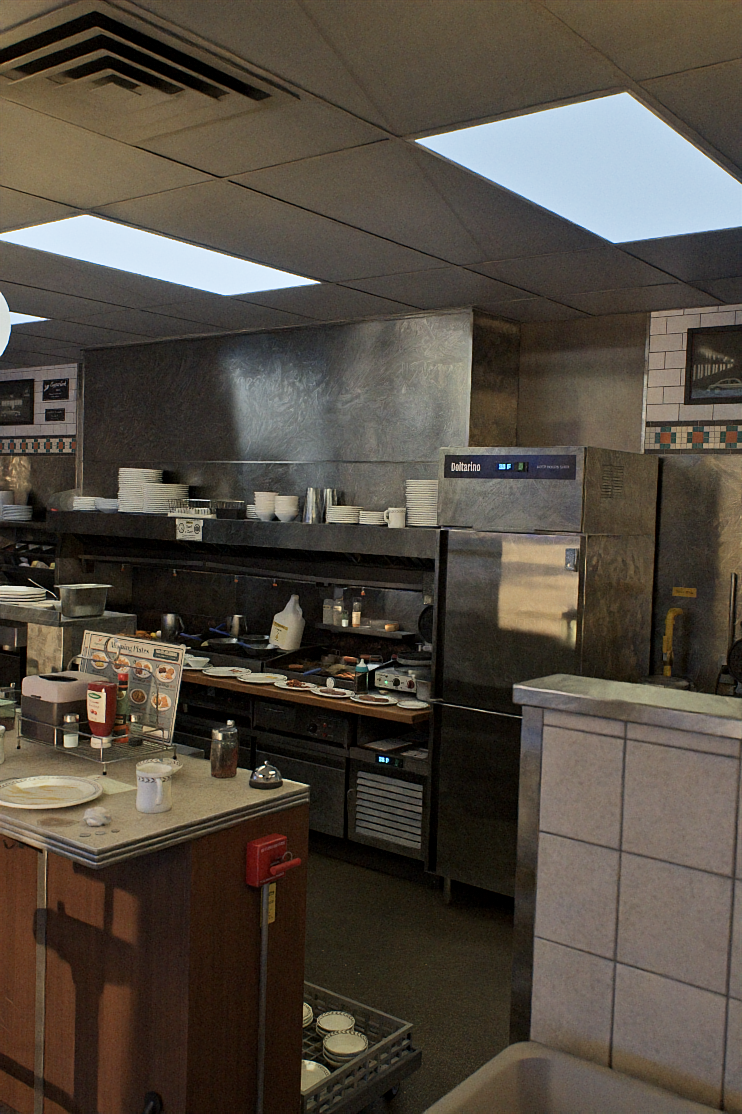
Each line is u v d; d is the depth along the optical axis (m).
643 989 1.414
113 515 6.081
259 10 1.970
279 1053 2.597
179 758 2.859
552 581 4.256
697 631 4.688
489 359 4.984
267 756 5.415
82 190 3.177
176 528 5.754
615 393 4.902
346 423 5.323
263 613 6.314
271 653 5.702
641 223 3.343
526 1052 1.403
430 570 5.047
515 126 2.529
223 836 2.395
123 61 2.195
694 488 4.682
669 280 4.147
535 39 2.056
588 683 1.537
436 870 4.637
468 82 2.274
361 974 4.005
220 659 5.697
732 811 1.335
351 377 5.296
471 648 4.500
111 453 6.464
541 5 1.905
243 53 2.162
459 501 4.520
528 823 1.514
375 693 5.090
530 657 4.326
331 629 5.719
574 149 2.677
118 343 6.326
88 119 2.520
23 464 7.774
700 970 1.365
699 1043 1.368
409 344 5.076
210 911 2.376
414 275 4.205
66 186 3.141
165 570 6.843
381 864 5.121
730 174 2.817
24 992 2.722
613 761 1.433
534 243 3.633
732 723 1.320
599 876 1.450
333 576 5.441
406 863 5.029
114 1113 2.507
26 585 7.518
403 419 5.107
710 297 4.421
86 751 2.903
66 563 6.616
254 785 2.584
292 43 2.107
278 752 5.390
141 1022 2.439
